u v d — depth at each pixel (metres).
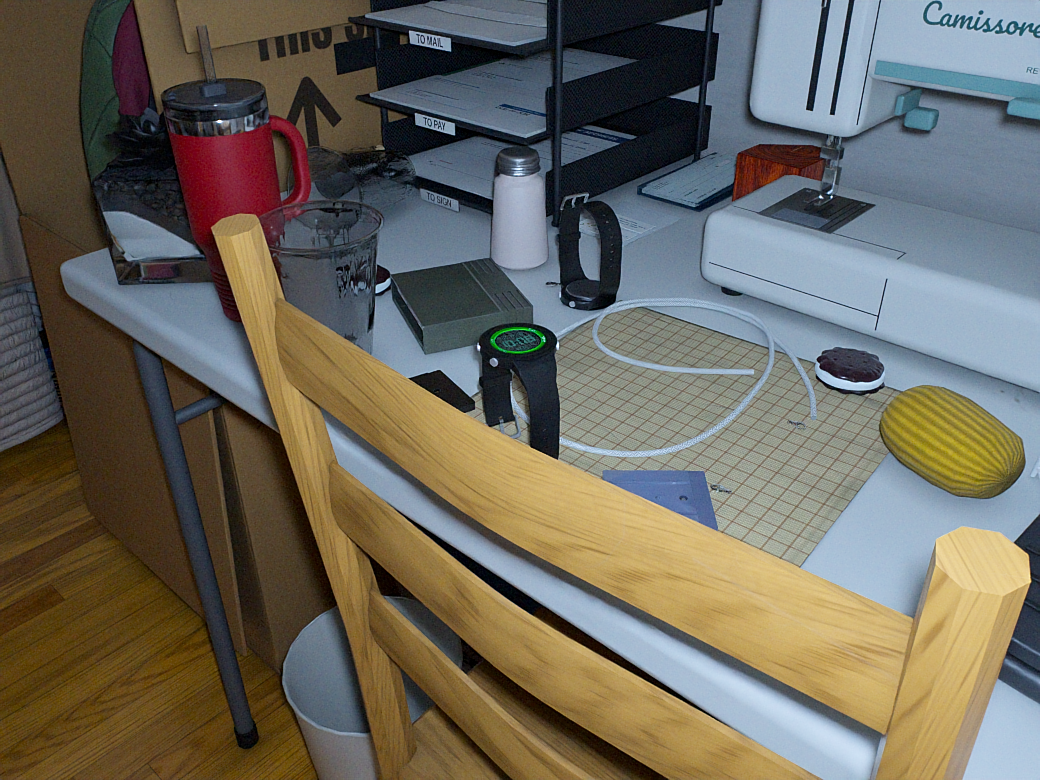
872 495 0.585
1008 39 0.609
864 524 0.561
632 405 0.674
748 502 0.578
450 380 0.694
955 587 0.256
